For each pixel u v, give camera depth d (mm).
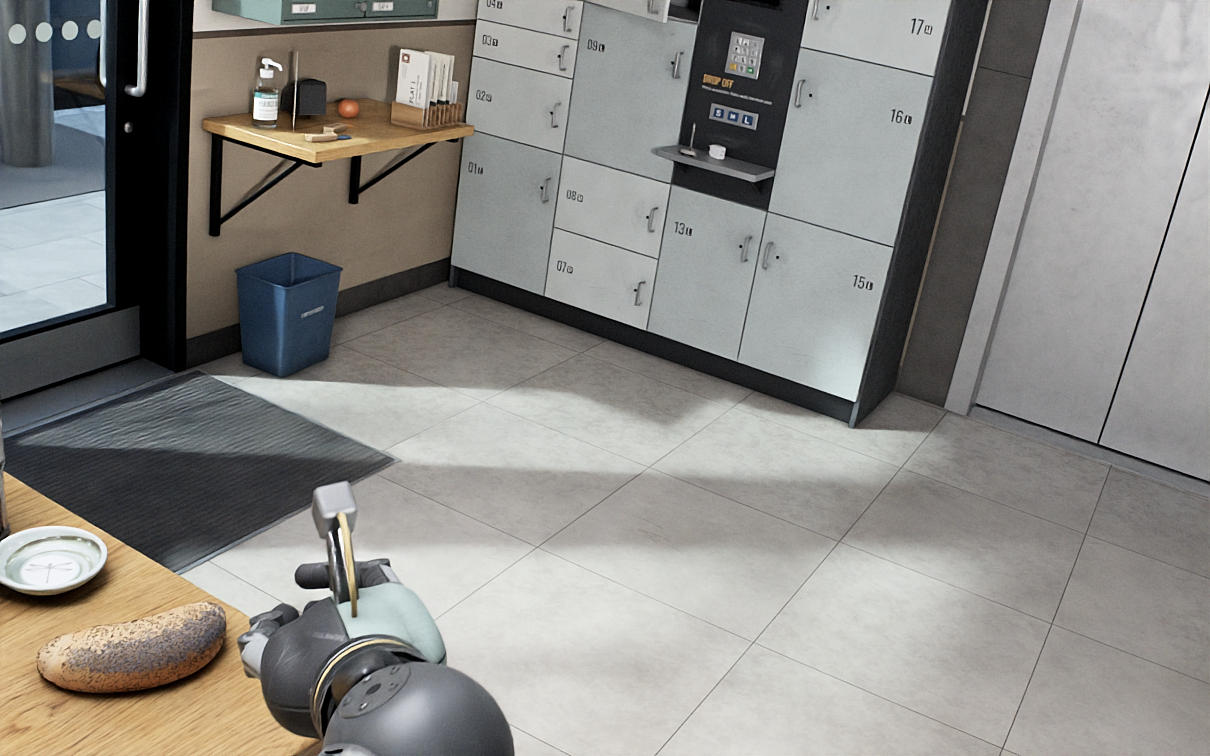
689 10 4142
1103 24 3678
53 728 779
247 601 2509
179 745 788
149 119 3251
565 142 4114
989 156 3864
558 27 3998
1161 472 3928
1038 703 2586
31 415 3100
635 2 3709
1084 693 2646
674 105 3864
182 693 838
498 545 2887
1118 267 3867
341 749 423
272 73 3205
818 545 3124
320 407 3438
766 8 3621
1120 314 3905
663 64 3842
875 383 3962
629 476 3333
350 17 3286
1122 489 3753
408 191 4239
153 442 3078
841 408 3918
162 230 3348
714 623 2712
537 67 4084
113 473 2898
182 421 3213
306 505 2912
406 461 3214
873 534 3226
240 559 2652
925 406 4170
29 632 869
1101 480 3795
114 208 3276
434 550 2821
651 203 4008
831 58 3557
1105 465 3917
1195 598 3138
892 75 3479
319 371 3670
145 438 3091
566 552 2905
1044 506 3549
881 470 3618
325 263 3688
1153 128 3689
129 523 2702
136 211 3347
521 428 3515
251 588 2555
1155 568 3271
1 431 943
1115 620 2972
